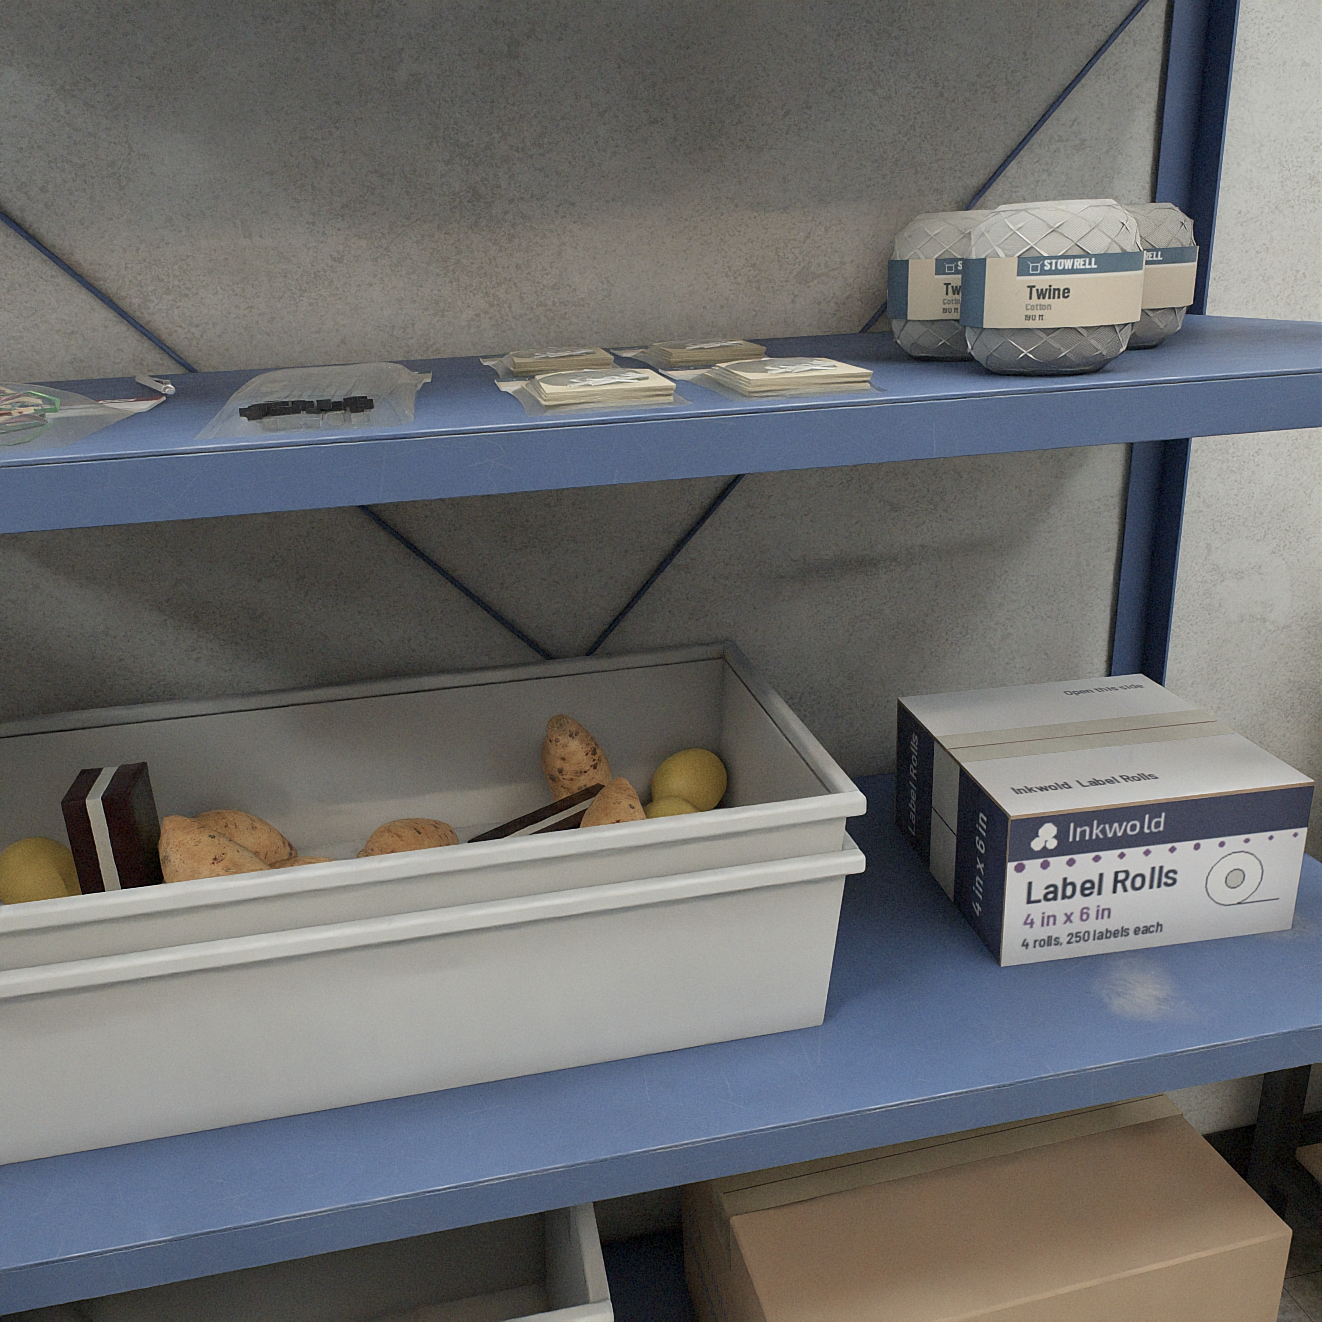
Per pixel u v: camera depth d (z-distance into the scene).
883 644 1.028
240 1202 0.603
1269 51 0.926
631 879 0.648
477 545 0.925
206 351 0.839
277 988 0.626
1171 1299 0.842
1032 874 0.749
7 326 0.808
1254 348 0.656
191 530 0.877
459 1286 1.061
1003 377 0.572
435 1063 0.669
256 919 0.609
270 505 0.478
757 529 0.969
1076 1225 0.864
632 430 0.498
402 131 0.819
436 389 0.640
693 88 0.848
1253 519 1.064
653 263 0.882
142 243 0.808
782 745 0.769
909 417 0.522
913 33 0.867
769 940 0.683
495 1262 1.062
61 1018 0.605
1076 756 0.811
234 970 0.615
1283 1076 1.199
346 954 0.626
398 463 0.483
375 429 0.489
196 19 0.772
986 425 0.531
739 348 0.710
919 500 0.990
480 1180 0.611
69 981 0.588
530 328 0.880
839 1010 0.733
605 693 0.905
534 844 0.617
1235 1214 0.867
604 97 0.838
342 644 0.929
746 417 0.507
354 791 0.884
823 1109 0.649
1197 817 0.754
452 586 0.932
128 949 0.601
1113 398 0.539
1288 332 0.748
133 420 0.562
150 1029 0.620
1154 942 0.782
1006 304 0.553
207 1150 0.640
